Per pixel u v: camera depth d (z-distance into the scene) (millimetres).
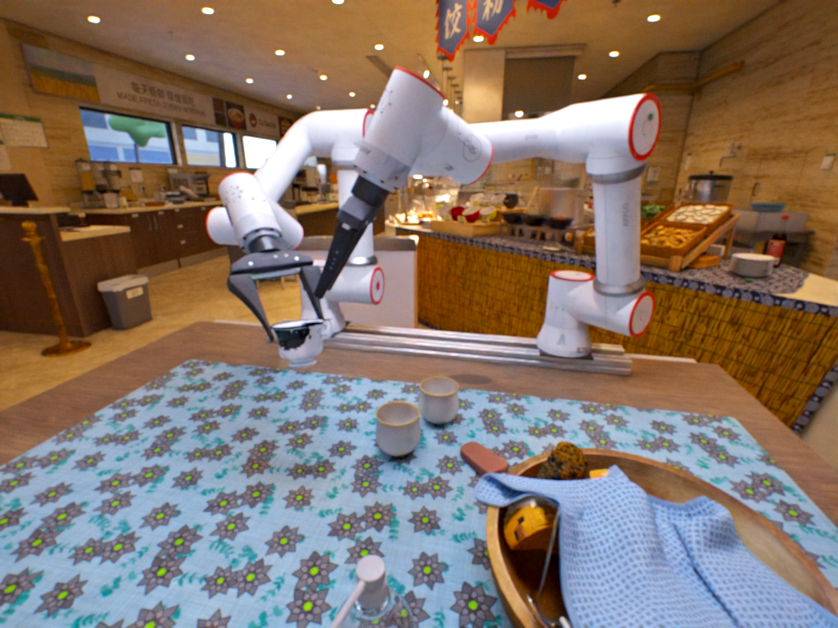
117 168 5549
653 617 384
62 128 4820
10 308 3400
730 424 873
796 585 446
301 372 1102
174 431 845
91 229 3500
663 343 1948
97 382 1049
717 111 4285
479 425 868
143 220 5197
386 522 623
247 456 770
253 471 731
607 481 534
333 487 693
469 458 740
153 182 6147
